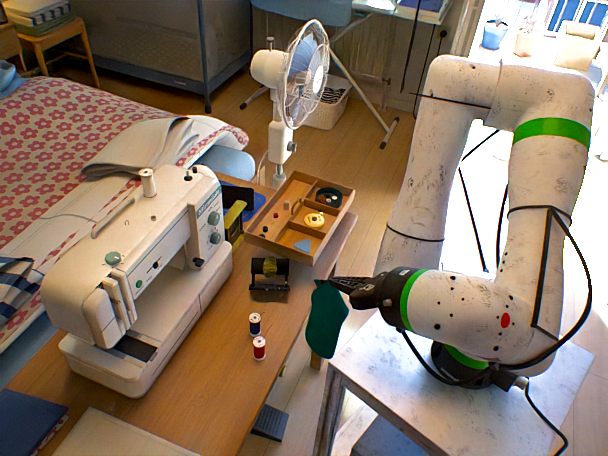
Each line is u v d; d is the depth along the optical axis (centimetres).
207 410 95.8
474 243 243.0
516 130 87.6
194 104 325.2
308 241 120.3
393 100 333.5
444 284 69.7
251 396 98.5
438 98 89.5
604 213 266.2
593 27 409.0
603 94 370.6
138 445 89.8
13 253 138.0
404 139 308.7
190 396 97.7
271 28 327.1
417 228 95.2
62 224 142.5
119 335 87.0
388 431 145.1
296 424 170.9
